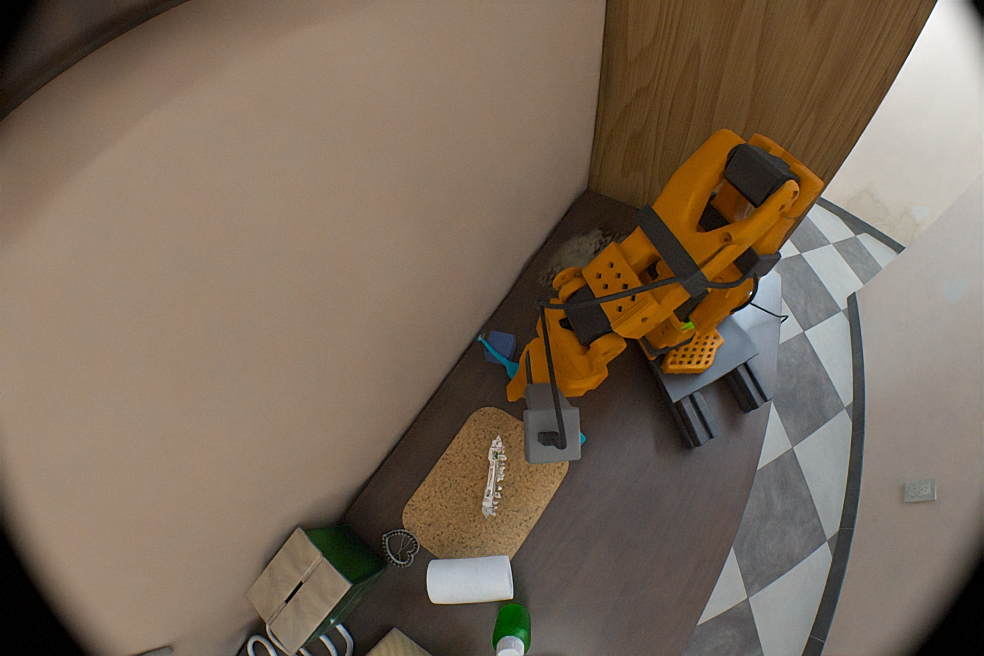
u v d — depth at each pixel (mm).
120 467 75
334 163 143
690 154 412
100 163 51
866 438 711
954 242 501
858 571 431
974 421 292
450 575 207
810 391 954
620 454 297
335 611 166
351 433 255
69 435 53
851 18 146
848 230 1466
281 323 153
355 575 187
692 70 316
